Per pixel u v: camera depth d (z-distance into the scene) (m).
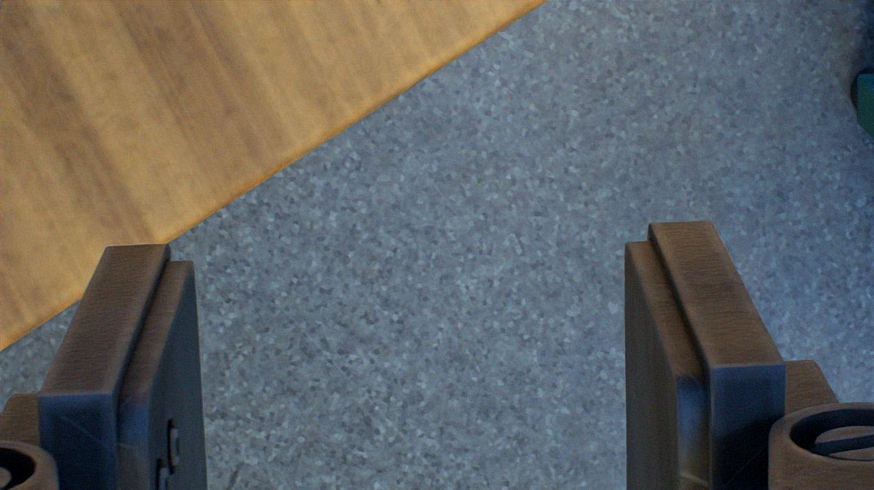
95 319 0.161
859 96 1.252
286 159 0.362
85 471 0.146
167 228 0.363
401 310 1.300
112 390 0.146
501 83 1.273
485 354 1.307
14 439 0.163
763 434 0.147
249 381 1.307
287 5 0.356
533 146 1.281
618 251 1.296
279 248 1.291
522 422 1.317
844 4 1.268
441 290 1.298
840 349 1.312
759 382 0.146
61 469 0.146
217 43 0.357
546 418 1.316
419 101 1.274
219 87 0.358
